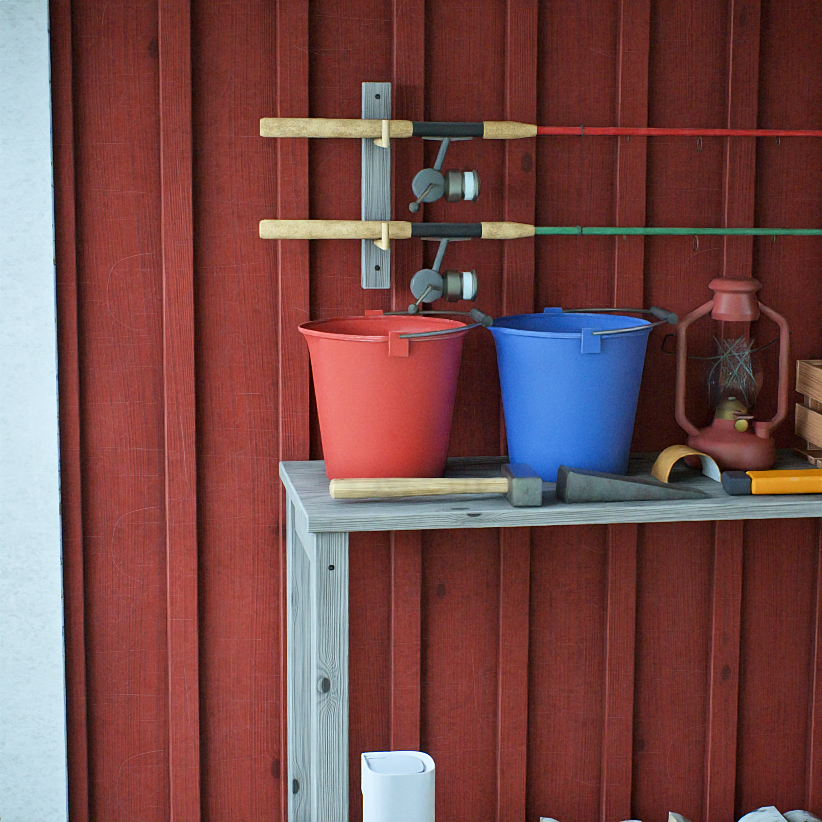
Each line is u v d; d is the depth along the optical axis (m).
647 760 3.185
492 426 3.056
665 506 2.681
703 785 3.207
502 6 2.954
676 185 3.040
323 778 2.678
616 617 3.119
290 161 2.924
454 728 3.126
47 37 2.822
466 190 2.865
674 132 2.905
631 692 3.143
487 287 3.020
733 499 2.721
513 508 2.659
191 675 3.026
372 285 2.928
